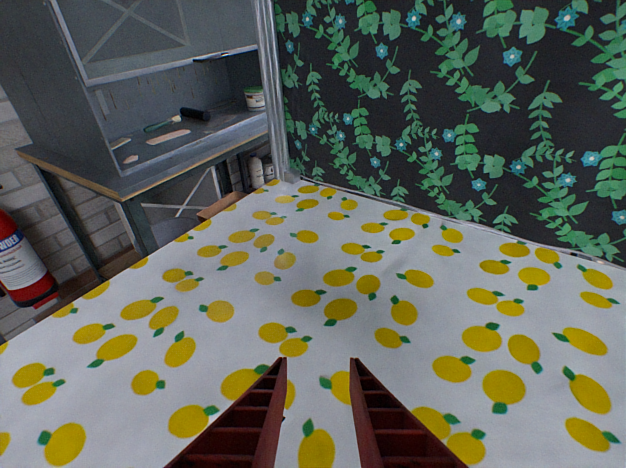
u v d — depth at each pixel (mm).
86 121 925
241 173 2160
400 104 604
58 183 1399
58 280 1509
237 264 581
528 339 434
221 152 1172
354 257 582
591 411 360
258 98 1423
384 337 447
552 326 449
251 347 444
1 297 1350
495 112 527
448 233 624
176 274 568
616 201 495
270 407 119
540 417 357
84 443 358
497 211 602
